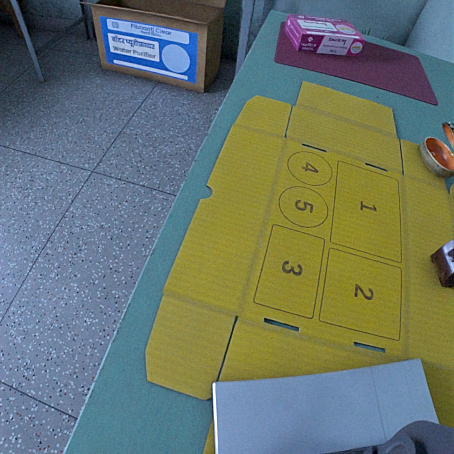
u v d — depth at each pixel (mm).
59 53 1932
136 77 1798
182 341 296
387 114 524
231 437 238
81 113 1593
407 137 499
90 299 1067
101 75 1796
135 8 1686
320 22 625
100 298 1073
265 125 474
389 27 1530
